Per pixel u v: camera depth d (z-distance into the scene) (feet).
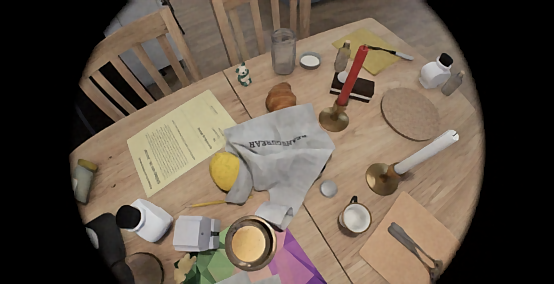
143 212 1.043
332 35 2.191
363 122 1.634
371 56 2.004
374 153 1.502
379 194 1.350
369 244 1.203
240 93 1.821
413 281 1.070
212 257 1.207
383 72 1.900
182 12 7.116
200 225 0.985
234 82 1.888
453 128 1.582
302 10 2.393
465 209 1.254
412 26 6.307
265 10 6.786
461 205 1.273
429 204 1.301
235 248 1.040
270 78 1.895
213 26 6.439
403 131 1.546
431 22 6.592
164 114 1.747
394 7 6.946
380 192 1.351
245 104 1.760
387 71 1.906
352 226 1.197
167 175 1.474
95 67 1.617
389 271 1.118
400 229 1.212
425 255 1.138
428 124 1.570
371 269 1.141
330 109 1.684
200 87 1.877
